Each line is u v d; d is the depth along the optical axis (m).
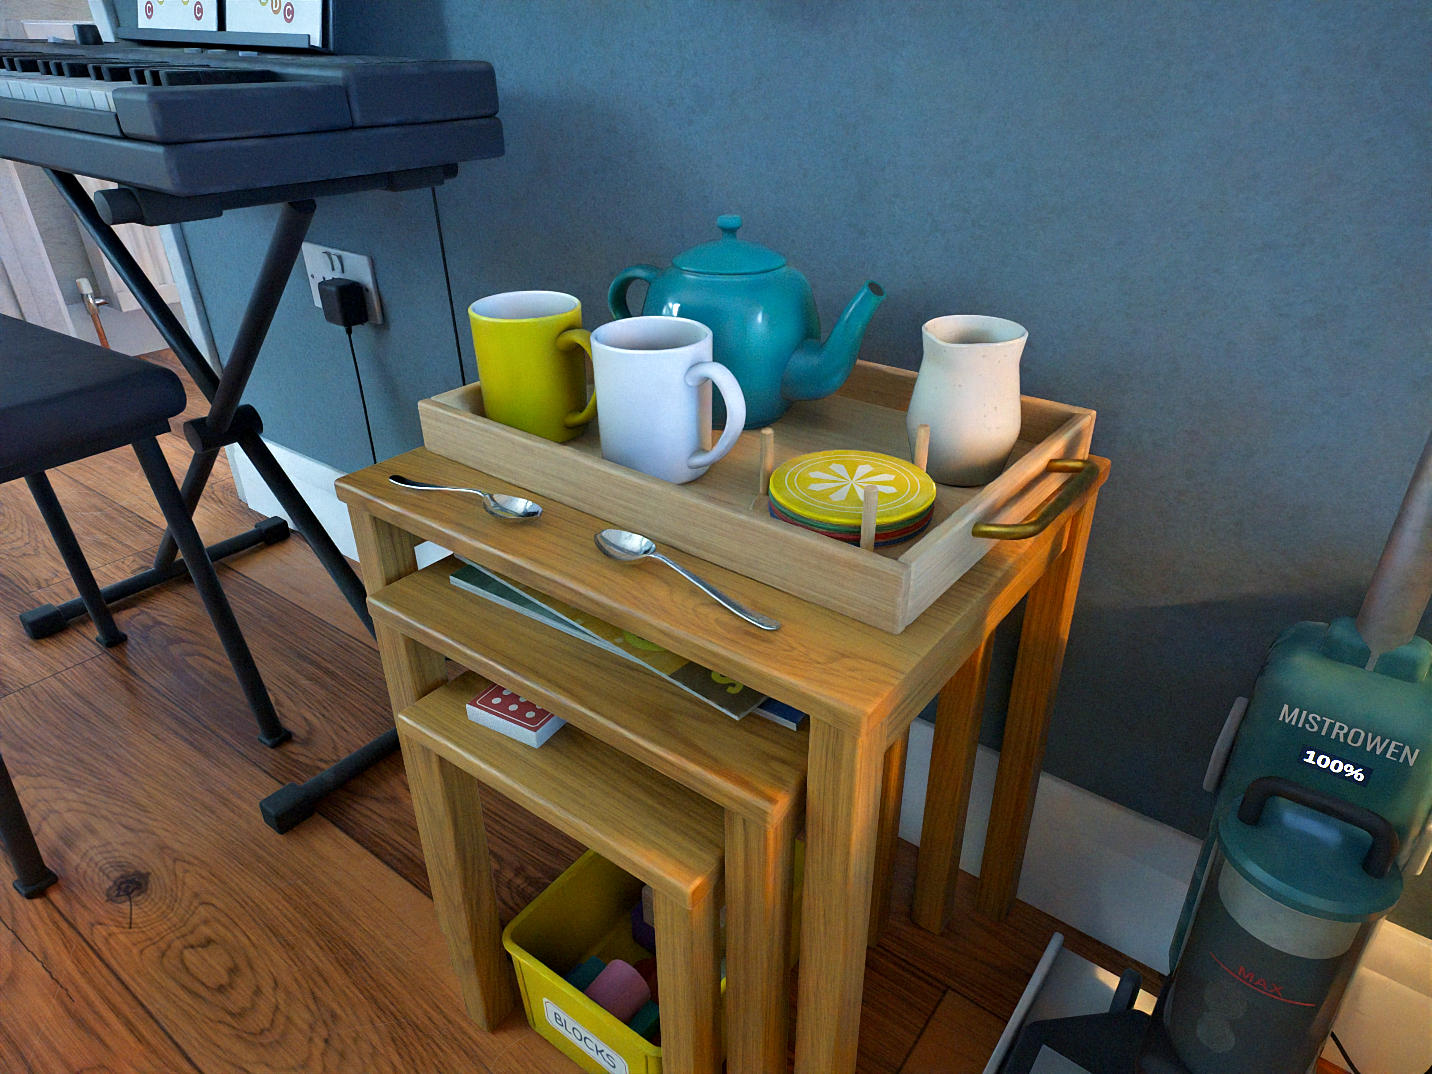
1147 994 0.824
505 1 0.895
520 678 0.576
